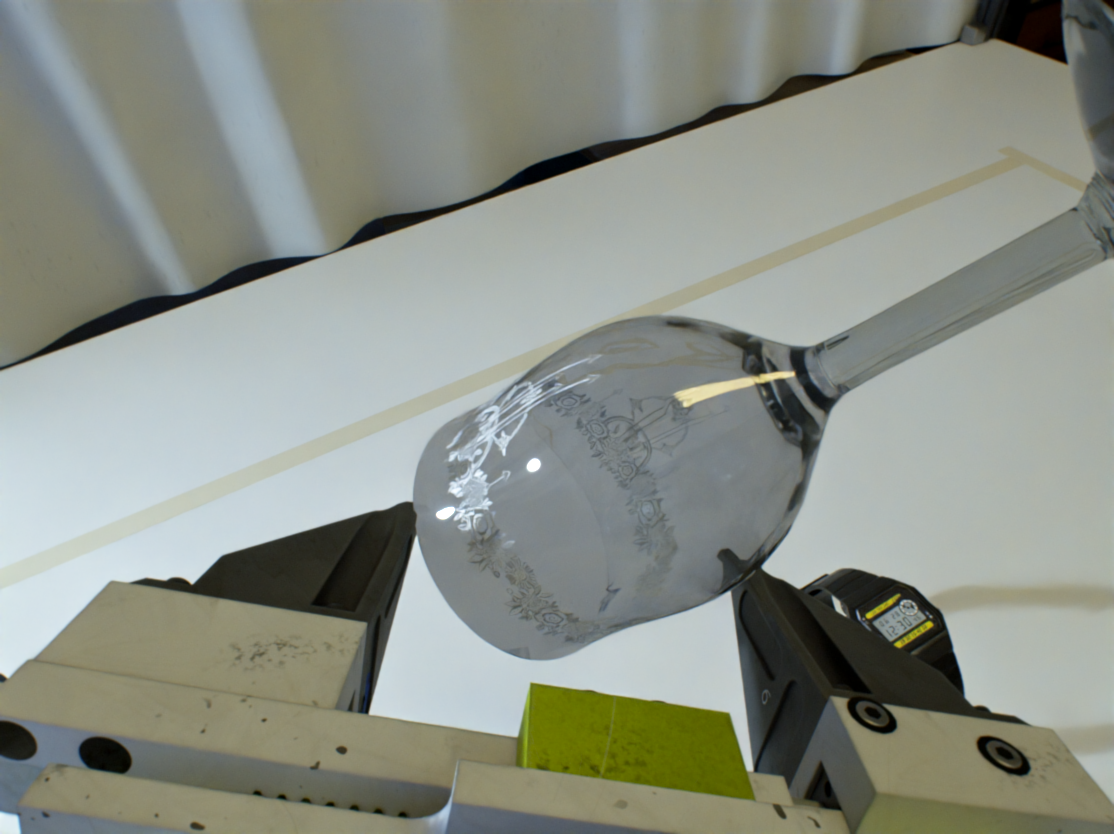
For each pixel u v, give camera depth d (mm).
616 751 89
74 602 392
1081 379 452
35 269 516
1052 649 339
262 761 90
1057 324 487
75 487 447
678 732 94
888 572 372
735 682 339
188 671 102
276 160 538
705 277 546
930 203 594
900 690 134
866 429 437
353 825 85
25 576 405
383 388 488
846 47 746
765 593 166
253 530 417
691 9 634
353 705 120
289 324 542
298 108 523
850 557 379
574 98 654
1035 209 579
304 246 594
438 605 377
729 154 667
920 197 600
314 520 419
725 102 733
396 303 550
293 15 495
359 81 550
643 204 619
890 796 106
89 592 395
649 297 535
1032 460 413
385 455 448
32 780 105
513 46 594
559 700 96
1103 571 364
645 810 82
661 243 579
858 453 425
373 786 92
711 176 643
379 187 614
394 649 362
